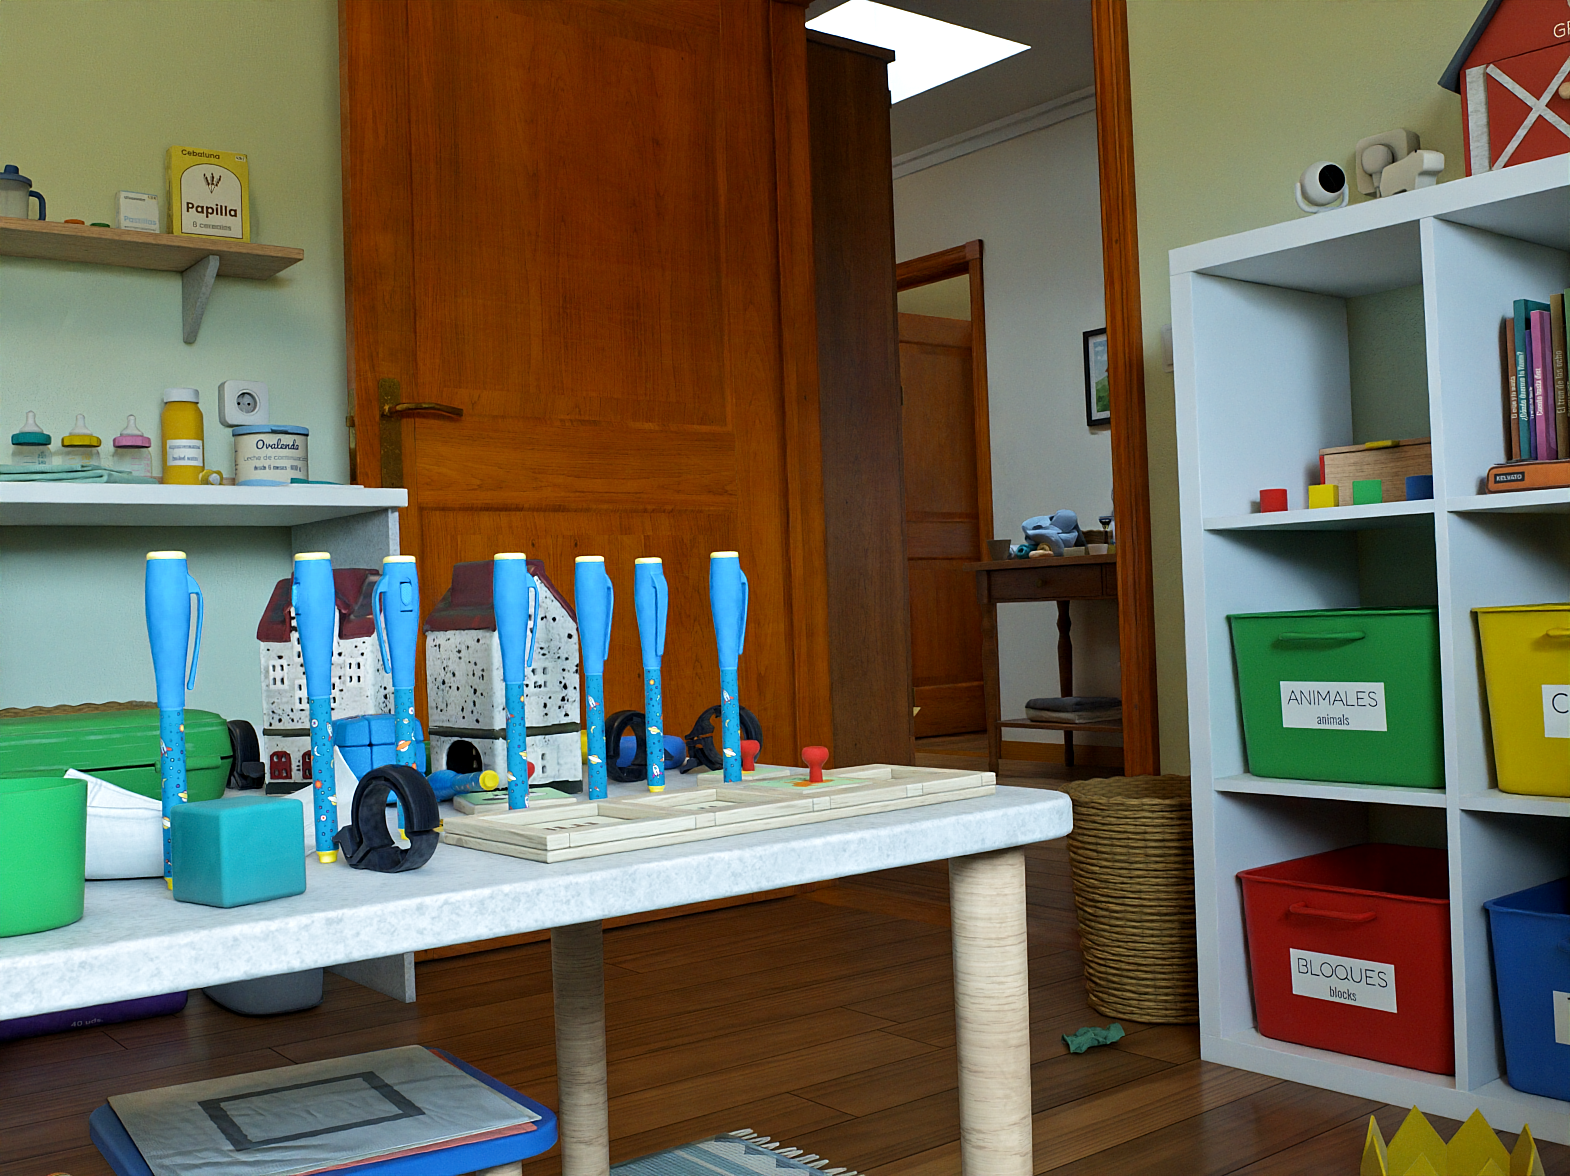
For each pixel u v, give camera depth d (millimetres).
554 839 710
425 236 2958
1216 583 2123
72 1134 1964
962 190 6447
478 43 3036
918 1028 2343
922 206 6636
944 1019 2388
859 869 777
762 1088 2075
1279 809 2194
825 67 4035
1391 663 1922
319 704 731
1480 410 1893
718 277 3385
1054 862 3781
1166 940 2283
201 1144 1018
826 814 817
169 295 2872
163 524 2801
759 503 3418
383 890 653
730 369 3386
